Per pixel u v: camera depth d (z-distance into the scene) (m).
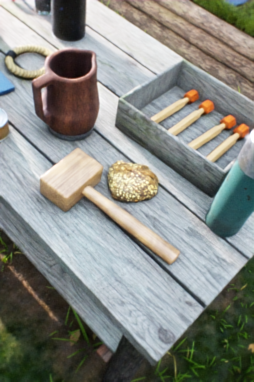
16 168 0.821
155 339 0.648
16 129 0.897
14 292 1.400
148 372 1.302
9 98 0.945
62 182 0.744
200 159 0.796
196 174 0.832
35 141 0.873
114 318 0.668
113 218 0.750
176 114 0.980
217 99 0.982
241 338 1.412
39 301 1.392
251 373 1.343
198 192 0.848
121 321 0.658
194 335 1.395
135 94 0.900
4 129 0.844
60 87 0.764
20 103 0.940
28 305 1.379
